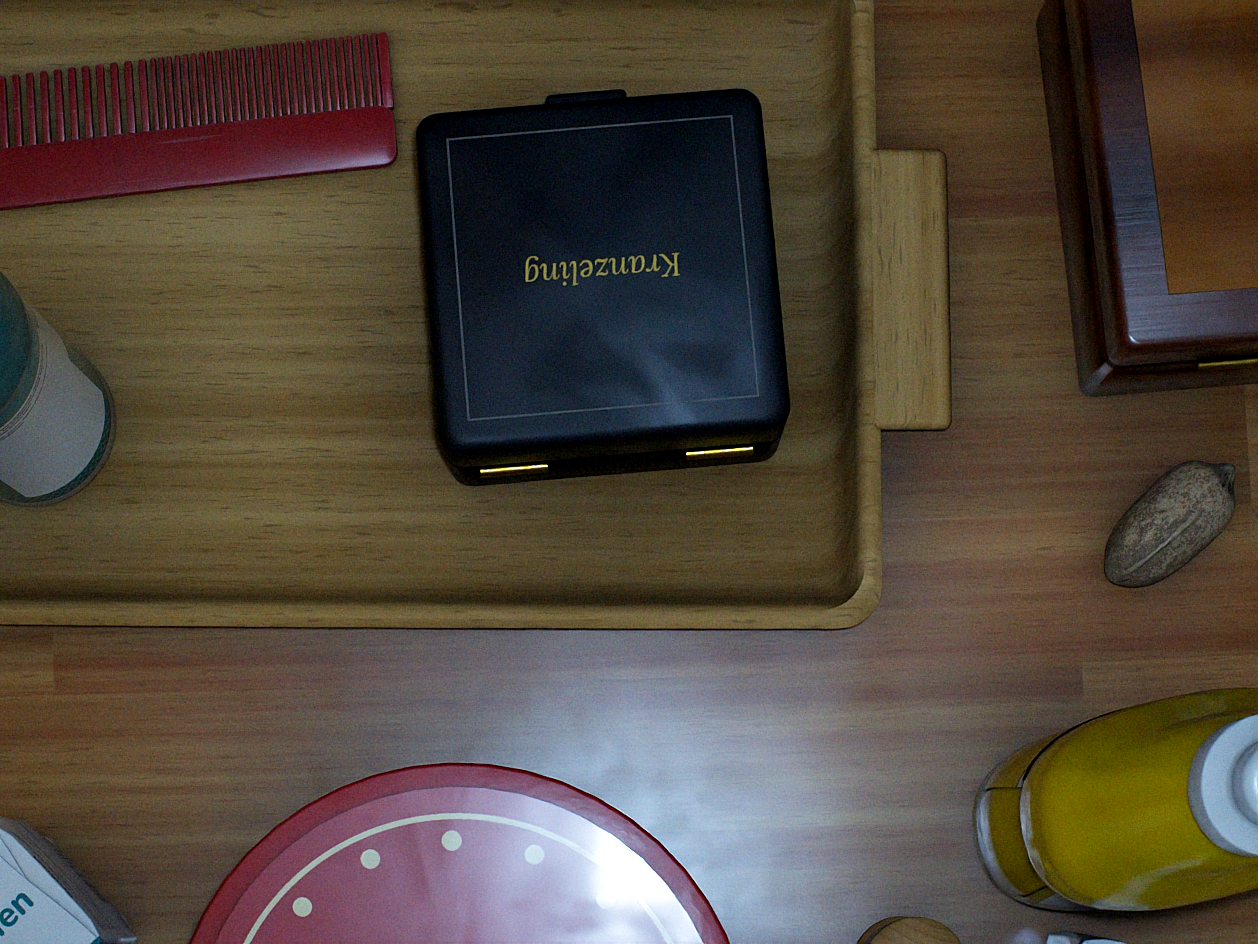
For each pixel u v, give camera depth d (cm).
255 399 81.7
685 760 80.7
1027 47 83.8
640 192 76.0
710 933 73.5
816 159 82.7
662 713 80.9
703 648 81.2
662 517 81.2
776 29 83.2
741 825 80.5
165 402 81.7
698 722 80.9
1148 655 81.2
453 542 81.1
